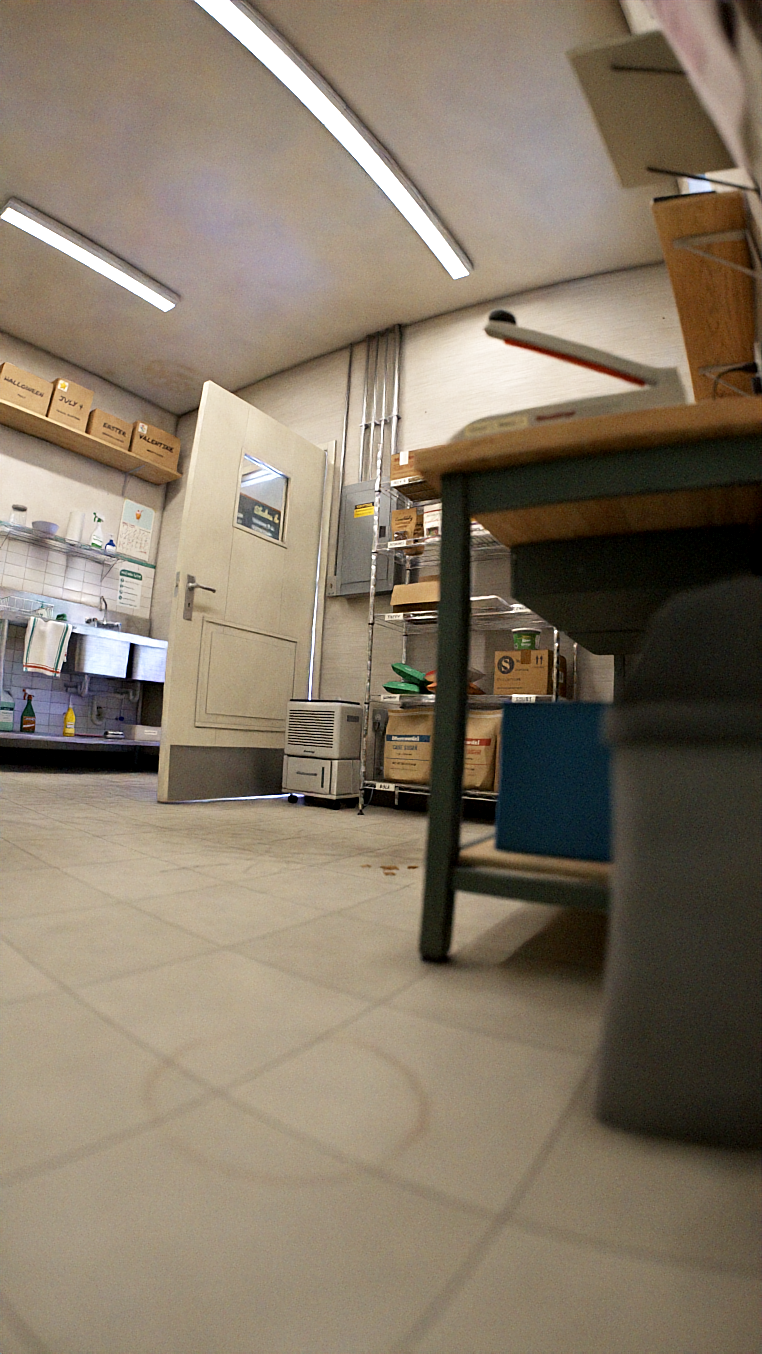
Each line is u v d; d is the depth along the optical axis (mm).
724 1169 328
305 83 1599
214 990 739
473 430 1010
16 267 2627
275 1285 248
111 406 4044
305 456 3388
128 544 4231
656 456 800
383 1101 496
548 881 823
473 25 1318
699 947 408
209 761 2753
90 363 3737
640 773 456
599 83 564
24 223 2229
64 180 2054
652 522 1118
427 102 1720
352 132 1856
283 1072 543
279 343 3595
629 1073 423
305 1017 683
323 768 2810
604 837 868
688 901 420
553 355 972
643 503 1030
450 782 925
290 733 2953
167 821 2093
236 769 2899
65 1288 209
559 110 1661
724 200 722
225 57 1493
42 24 1178
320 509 3504
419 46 1443
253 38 1371
